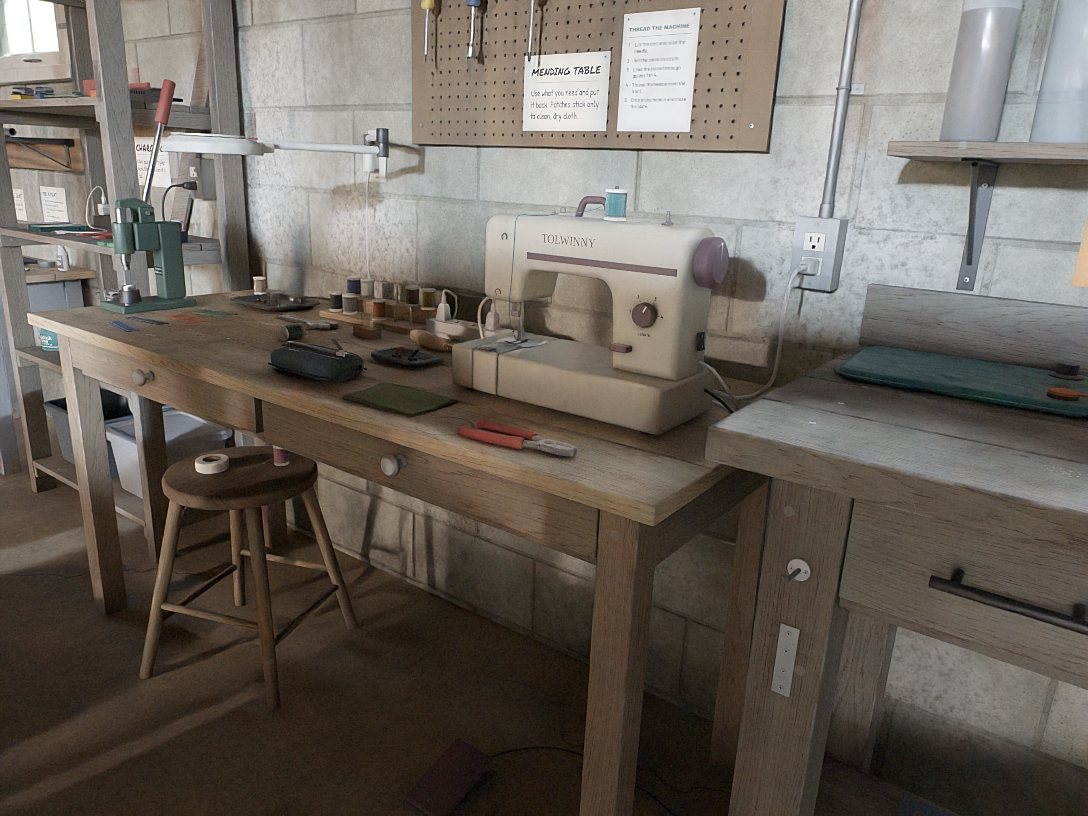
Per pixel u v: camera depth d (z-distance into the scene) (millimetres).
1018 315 1144
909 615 810
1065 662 733
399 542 2161
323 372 1286
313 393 1241
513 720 1654
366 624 1977
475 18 1616
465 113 1682
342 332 1697
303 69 1997
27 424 2580
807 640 883
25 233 2277
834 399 955
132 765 1488
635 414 1100
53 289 2793
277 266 2227
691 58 1364
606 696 1026
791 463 787
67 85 2710
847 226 1302
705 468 992
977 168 1061
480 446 1036
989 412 927
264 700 1683
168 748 1534
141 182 2553
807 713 902
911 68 1194
